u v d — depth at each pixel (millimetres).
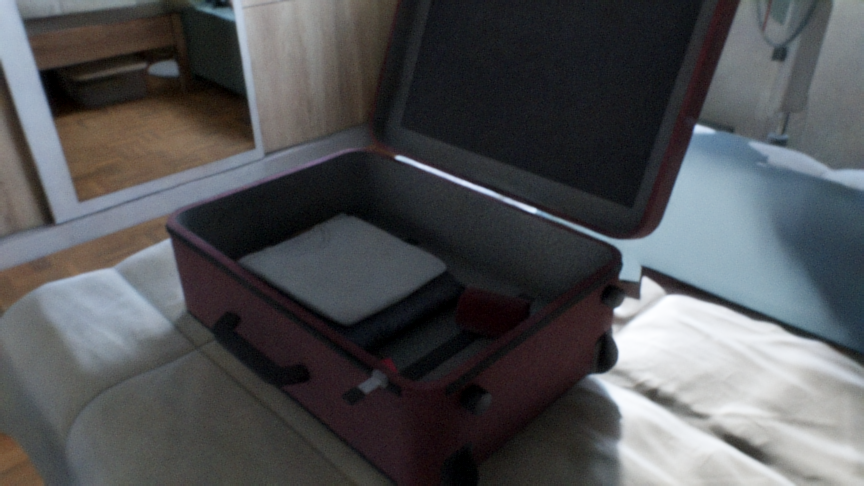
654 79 834
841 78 1832
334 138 2973
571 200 913
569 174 913
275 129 2798
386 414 648
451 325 896
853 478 718
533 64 948
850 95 1831
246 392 849
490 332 847
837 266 1051
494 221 950
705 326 942
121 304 1005
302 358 738
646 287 1028
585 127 896
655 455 741
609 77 873
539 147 943
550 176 932
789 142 1994
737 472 727
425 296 899
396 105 1125
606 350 825
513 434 747
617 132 867
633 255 1087
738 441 764
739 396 821
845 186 1291
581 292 741
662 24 827
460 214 996
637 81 848
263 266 939
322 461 753
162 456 747
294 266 943
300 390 773
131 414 803
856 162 1879
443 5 1054
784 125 1615
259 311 774
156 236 2426
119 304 1005
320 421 760
